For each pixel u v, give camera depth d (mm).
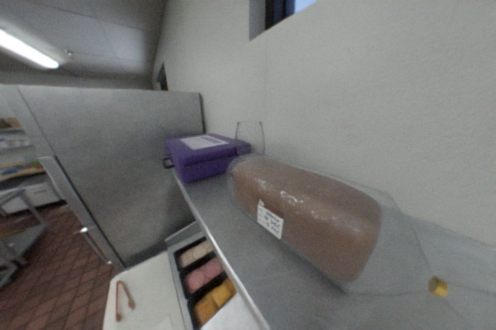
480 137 155
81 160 584
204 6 588
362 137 262
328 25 254
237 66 512
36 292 1281
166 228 961
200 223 279
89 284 1385
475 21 137
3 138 2333
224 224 266
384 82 215
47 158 515
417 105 192
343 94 269
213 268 837
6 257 1393
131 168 724
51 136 505
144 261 860
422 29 168
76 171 582
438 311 132
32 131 470
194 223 1017
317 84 304
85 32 1315
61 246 1792
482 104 148
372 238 123
